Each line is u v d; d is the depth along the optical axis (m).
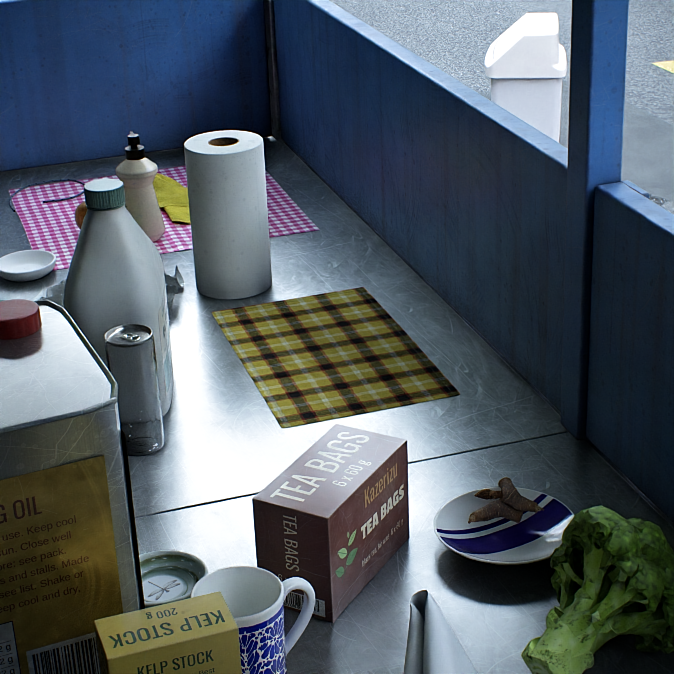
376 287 2.183
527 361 1.861
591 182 1.603
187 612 1.170
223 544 1.561
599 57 1.547
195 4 2.735
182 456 1.739
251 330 2.058
